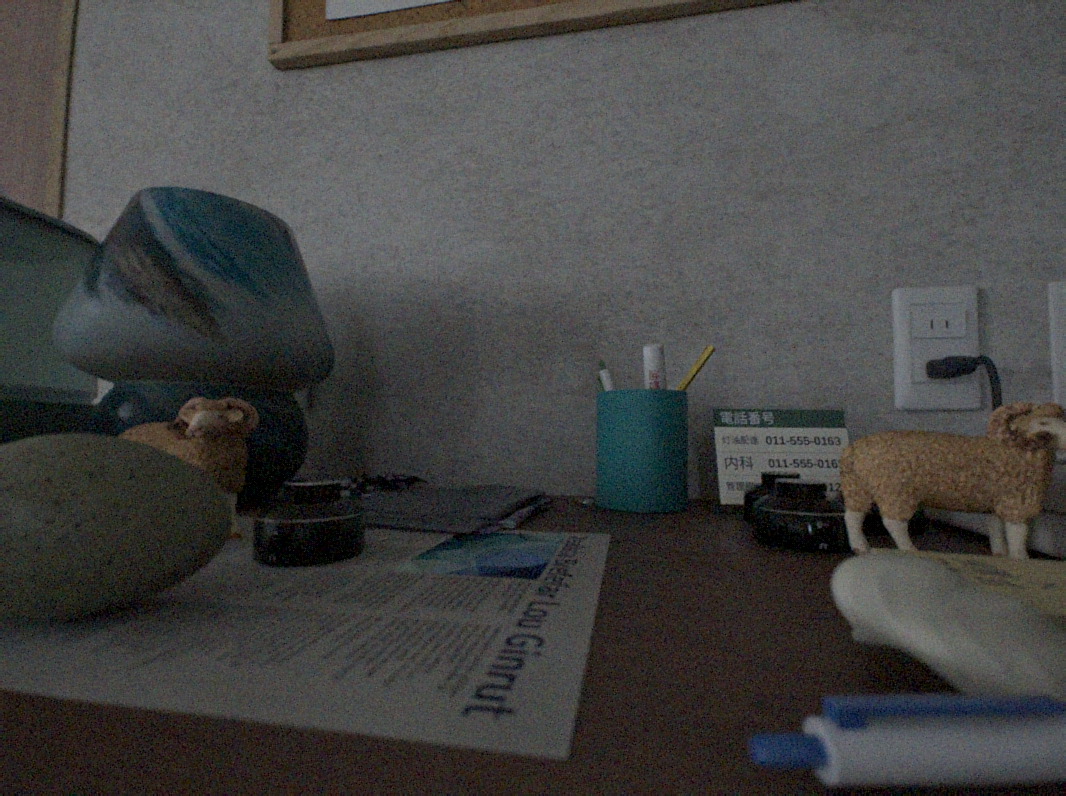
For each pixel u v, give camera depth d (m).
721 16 0.507
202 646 0.133
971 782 0.080
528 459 0.517
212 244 0.354
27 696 0.108
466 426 0.530
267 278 0.374
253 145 0.598
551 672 0.120
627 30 0.524
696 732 0.097
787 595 0.182
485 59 0.551
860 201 0.474
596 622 0.154
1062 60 0.450
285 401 0.407
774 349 0.480
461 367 0.535
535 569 0.215
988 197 0.455
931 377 0.443
